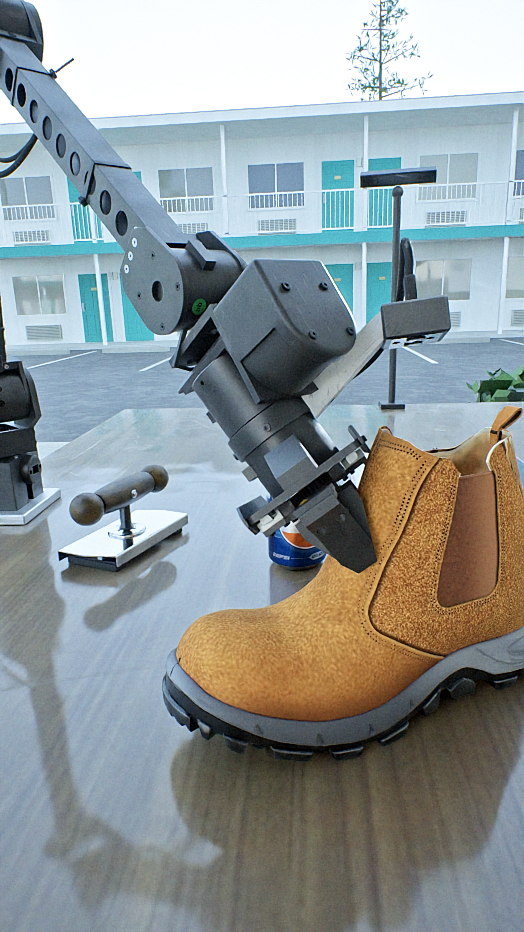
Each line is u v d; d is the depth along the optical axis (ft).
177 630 1.706
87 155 1.542
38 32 1.889
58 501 2.870
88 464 3.518
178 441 4.018
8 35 1.815
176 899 0.938
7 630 1.737
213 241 1.469
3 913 0.925
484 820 1.058
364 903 0.921
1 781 1.184
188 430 4.350
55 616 1.806
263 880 0.963
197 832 1.055
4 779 1.188
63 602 1.890
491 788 1.126
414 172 4.418
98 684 1.475
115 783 1.169
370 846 1.016
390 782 1.148
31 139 1.906
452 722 1.302
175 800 1.124
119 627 1.732
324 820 1.070
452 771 1.169
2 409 2.492
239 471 3.265
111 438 4.179
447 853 0.998
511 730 1.272
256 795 1.129
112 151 1.615
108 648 1.628
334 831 1.047
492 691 1.398
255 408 1.278
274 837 1.039
